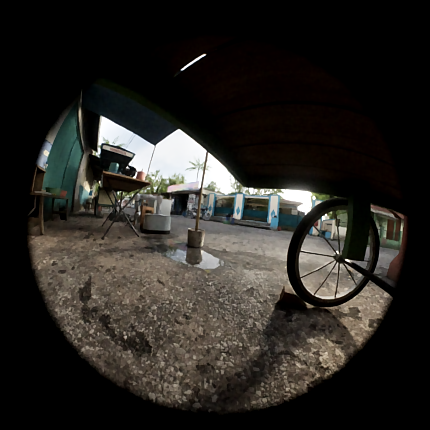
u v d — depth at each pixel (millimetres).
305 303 342
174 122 130
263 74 53
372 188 137
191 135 170
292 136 165
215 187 23759
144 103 76
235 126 184
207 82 80
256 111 131
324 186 298
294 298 355
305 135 145
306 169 276
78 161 1418
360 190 165
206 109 142
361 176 140
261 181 447
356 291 183
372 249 166
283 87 64
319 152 172
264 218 7834
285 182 391
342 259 250
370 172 97
